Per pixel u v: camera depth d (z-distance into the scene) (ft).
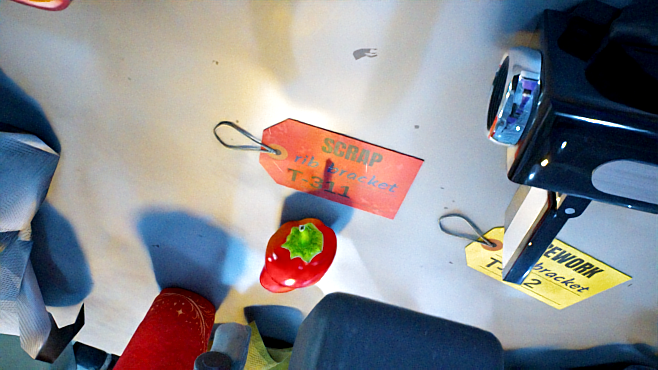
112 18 0.762
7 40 0.849
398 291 1.164
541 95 0.514
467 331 0.213
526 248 0.691
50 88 0.915
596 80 0.517
